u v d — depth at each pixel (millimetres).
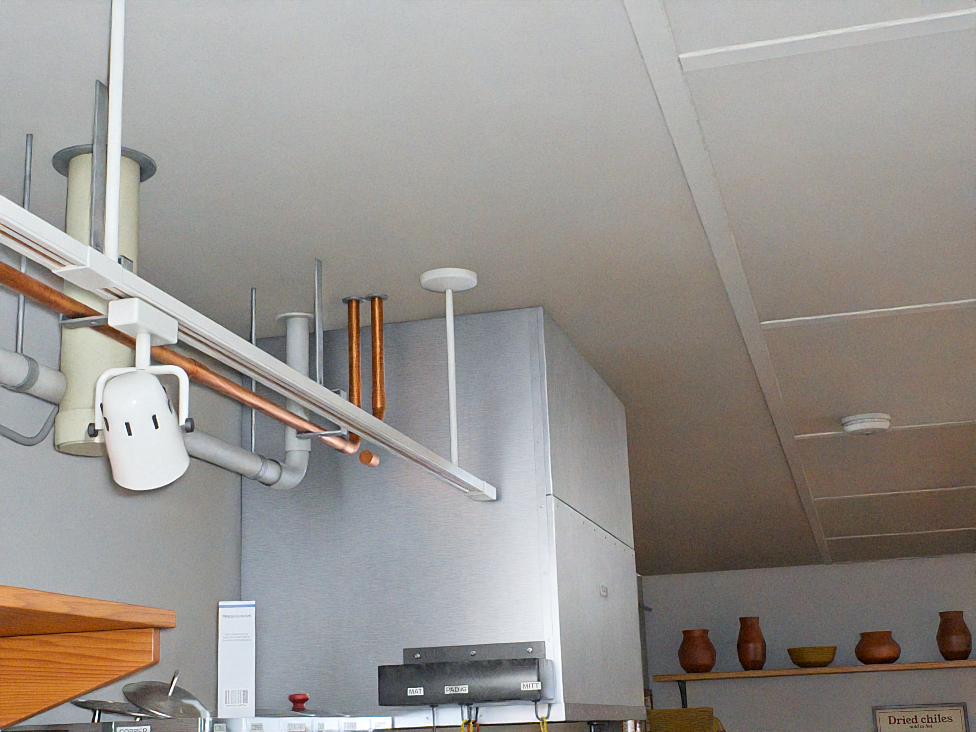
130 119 1798
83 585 2143
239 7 1535
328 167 1974
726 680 7297
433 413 2656
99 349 1820
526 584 2532
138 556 2315
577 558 2719
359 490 2659
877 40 1658
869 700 7092
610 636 2978
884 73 1754
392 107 1794
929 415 3771
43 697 1801
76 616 1599
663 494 4890
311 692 2591
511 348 2646
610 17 1588
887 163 2040
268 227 2196
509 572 2546
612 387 3320
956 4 1590
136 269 1895
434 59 1671
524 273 2466
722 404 3543
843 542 6430
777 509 5344
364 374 2712
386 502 2639
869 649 6922
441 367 2674
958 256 2468
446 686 2409
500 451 2604
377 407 2500
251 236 2232
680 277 2523
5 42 1590
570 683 2539
